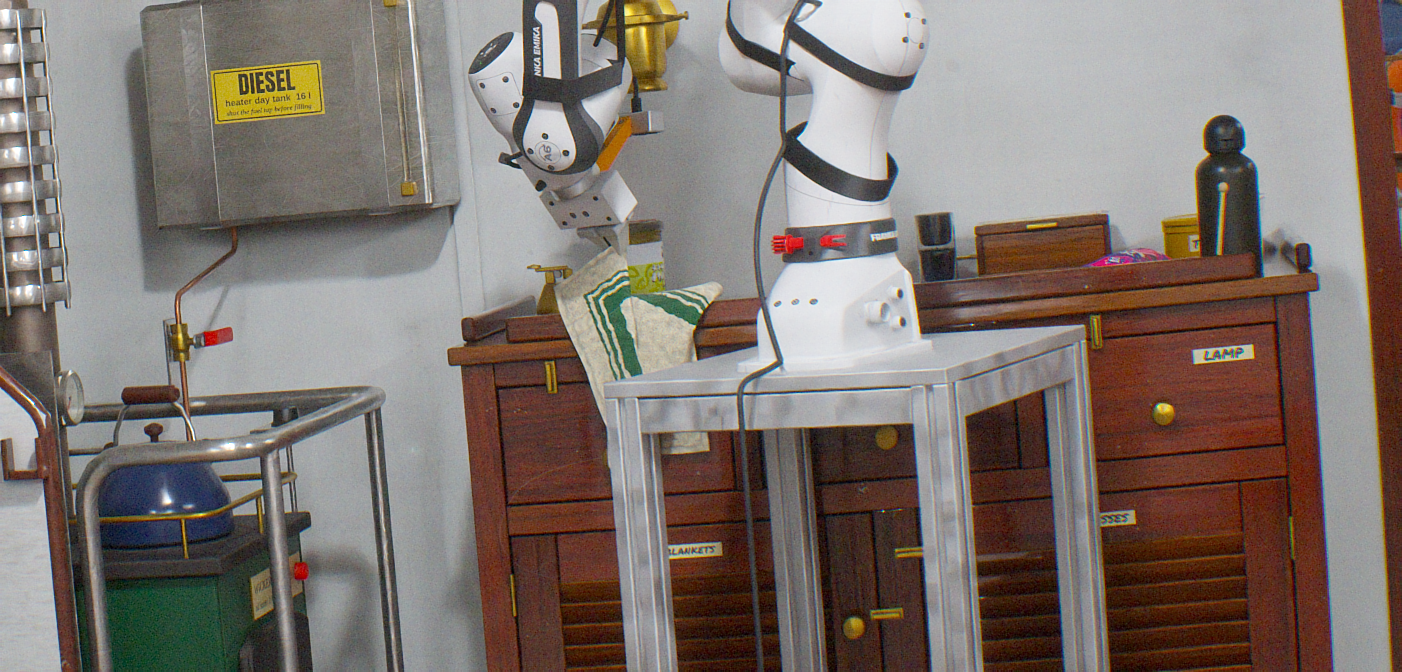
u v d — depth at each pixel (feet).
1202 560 10.490
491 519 11.278
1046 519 10.666
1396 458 11.644
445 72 12.760
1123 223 12.029
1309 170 11.808
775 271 12.451
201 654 10.367
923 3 12.300
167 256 13.237
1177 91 11.979
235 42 12.588
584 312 11.109
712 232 12.534
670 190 12.592
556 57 10.322
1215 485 10.489
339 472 12.980
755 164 12.489
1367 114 11.725
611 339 11.004
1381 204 11.697
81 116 13.372
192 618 10.380
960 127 12.240
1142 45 12.027
